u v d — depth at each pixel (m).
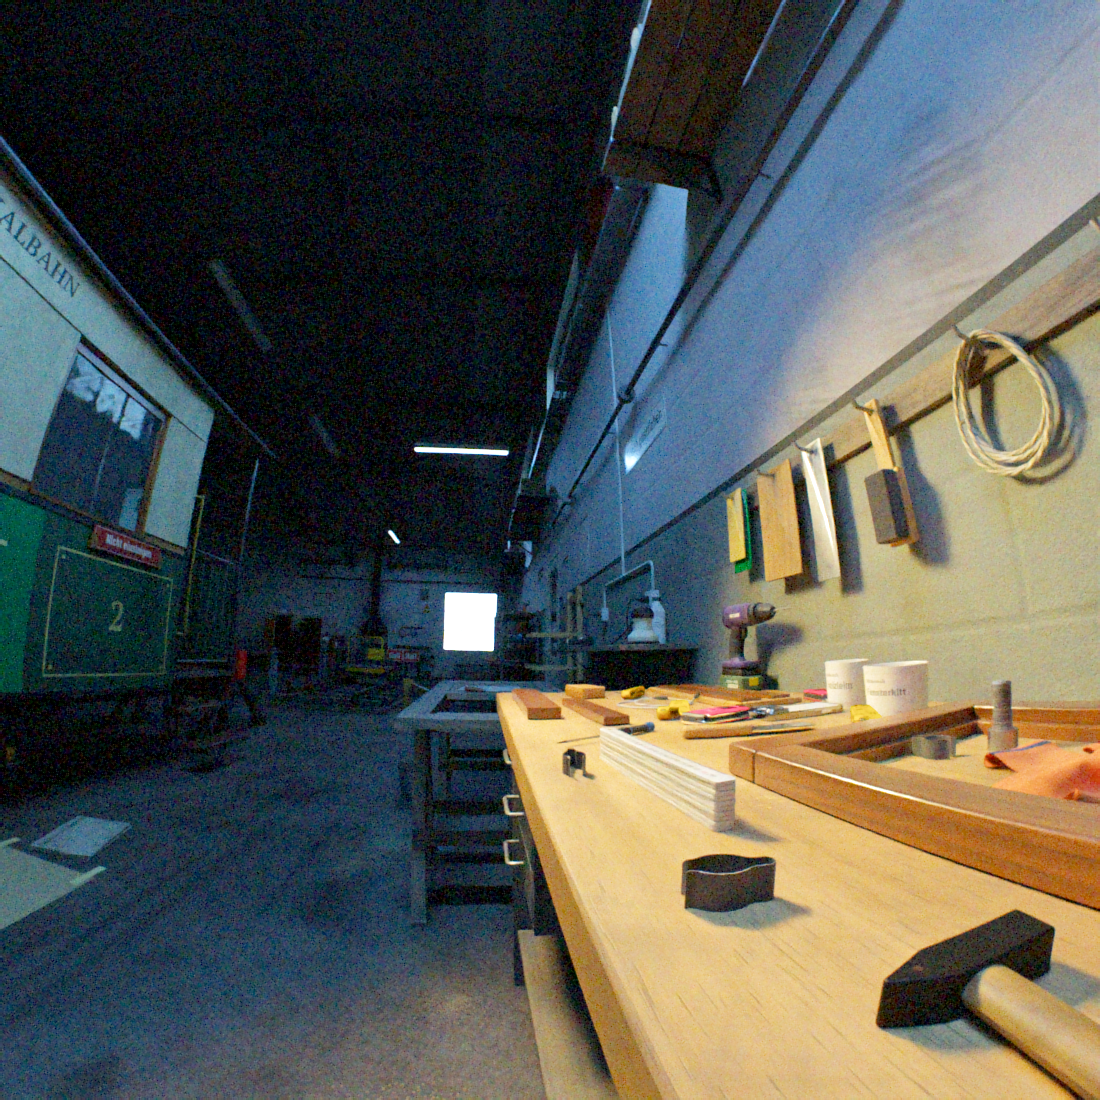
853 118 0.687
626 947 0.139
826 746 0.354
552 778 0.393
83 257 1.401
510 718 0.772
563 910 0.207
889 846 0.186
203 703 2.856
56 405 1.454
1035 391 0.448
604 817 0.289
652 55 1.009
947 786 0.185
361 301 8.568
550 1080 0.512
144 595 2.192
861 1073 0.062
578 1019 0.676
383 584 16.422
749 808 0.283
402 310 8.905
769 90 0.953
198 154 4.939
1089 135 0.268
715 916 0.155
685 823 0.268
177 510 2.518
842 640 0.881
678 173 1.338
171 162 4.896
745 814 0.273
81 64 2.666
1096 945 0.067
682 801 0.292
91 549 1.750
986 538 0.549
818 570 0.914
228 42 3.159
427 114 4.885
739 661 1.118
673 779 0.308
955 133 0.468
